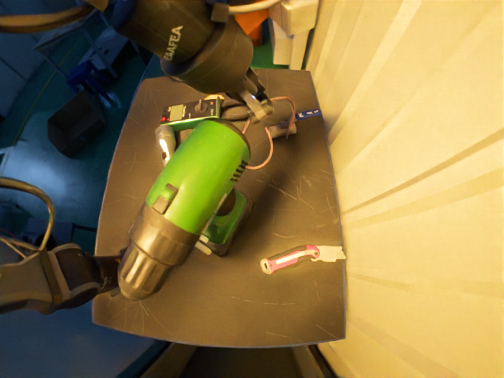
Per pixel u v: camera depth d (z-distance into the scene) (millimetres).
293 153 393
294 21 99
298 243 335
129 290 122
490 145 84
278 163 386
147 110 438
